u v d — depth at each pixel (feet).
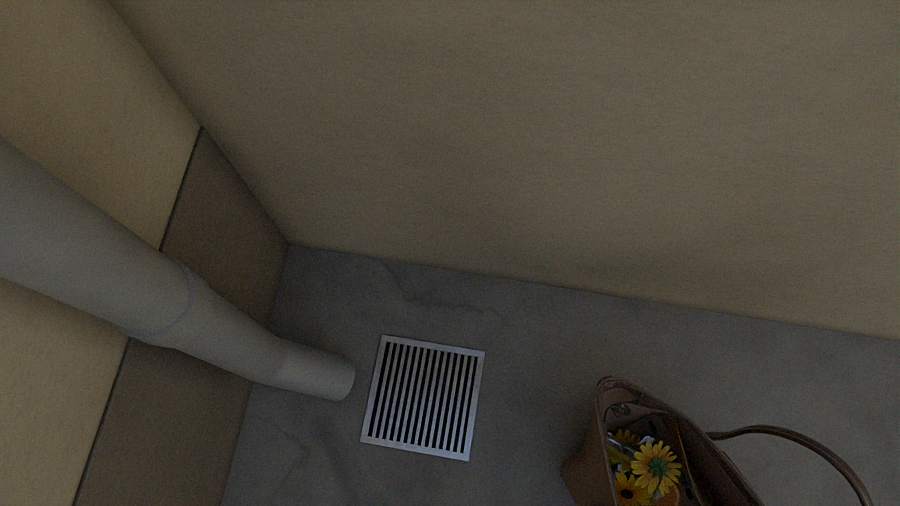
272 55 2.017
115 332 2.213
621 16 1.586
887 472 3.488
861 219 2.381
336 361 3.426
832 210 2.354
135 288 1.701
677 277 3.340
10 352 1.719
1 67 1.537
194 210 2.620
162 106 2.286
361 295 3.874
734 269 3.090
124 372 2.277
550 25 1.662
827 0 1.427
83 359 2.052
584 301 3.840
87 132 1.895
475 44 1.790
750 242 2.754
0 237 1.221
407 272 3.919
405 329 3.799
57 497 2.030
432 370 3.708
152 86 2.201
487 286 3.881
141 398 2.428
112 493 2.326
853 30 1.498
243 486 3.514
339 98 2.198
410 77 2.001
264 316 3.711
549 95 1.964
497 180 2.601
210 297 2.156
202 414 3.034
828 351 3.717
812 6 1.451
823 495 3.454
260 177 3.014
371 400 3.648
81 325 2.014
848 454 3.523
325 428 3.613
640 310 3.816
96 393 2.156
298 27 1.856
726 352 3.724
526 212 2.864
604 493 2.845
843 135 1.899
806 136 1.937
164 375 2.586
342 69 2.024
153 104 2.225
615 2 1.544
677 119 1.969
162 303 1.861
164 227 2.435
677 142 2.094
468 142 2.338
